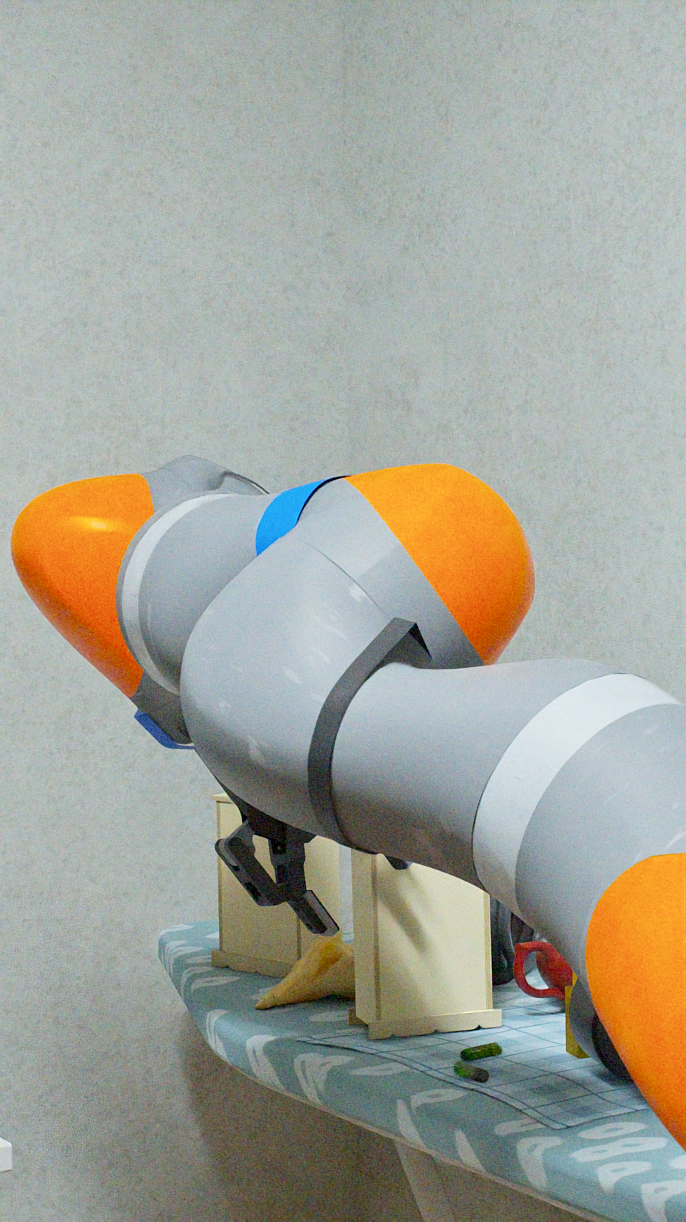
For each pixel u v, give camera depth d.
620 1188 1.523
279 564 1.339
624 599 2.161
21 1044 2.346
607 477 2.169
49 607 1.708
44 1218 2.372
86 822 2.369
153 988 2.422
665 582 2.114
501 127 2.263
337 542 1.332
